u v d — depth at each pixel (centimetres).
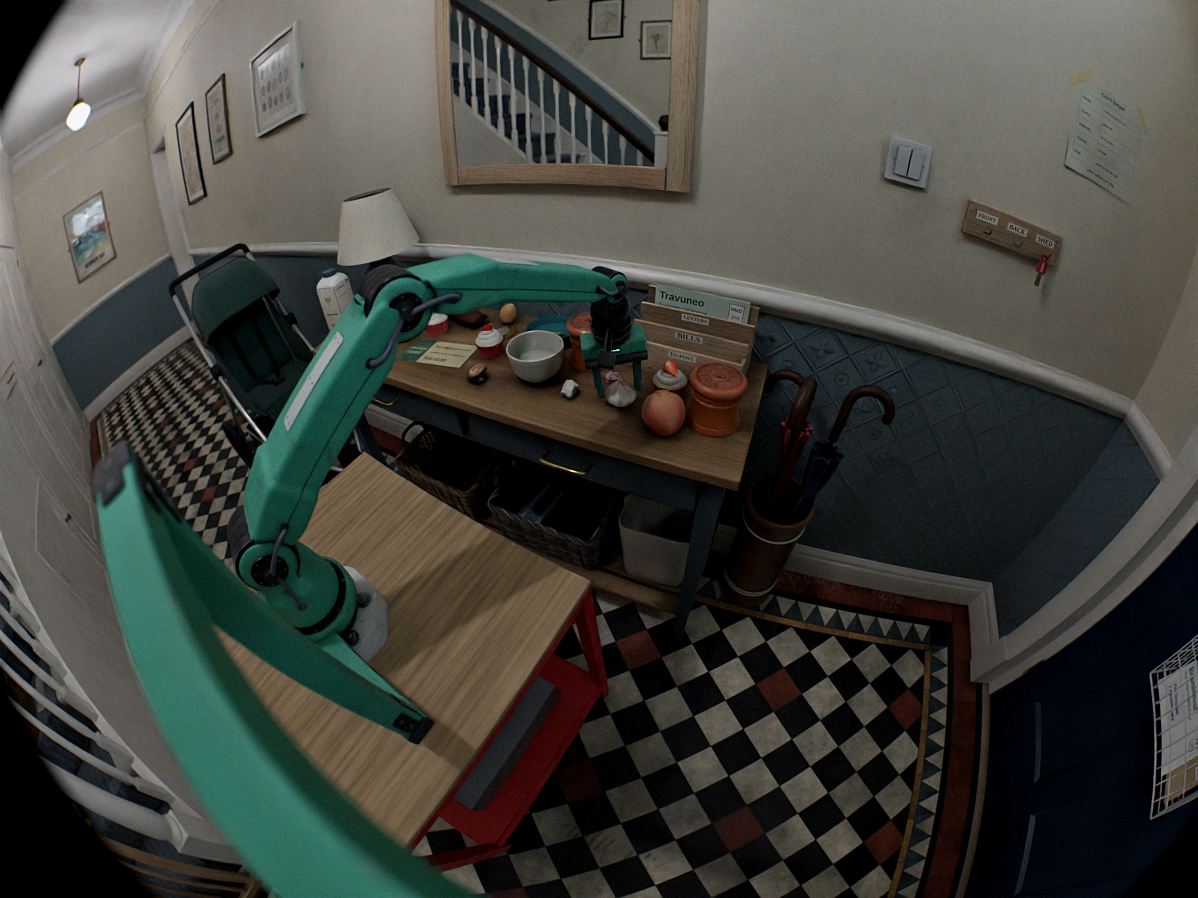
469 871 55.3
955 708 87.7
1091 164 41.9
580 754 88.7
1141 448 53.2
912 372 85.2
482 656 49.2
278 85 92.2
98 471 8.0
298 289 156.7
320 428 35.1
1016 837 34.8
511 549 63.9
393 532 64.2
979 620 106.2
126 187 155.0
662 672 109.9
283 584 34.5
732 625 122.2
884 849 56.4
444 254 111.2
